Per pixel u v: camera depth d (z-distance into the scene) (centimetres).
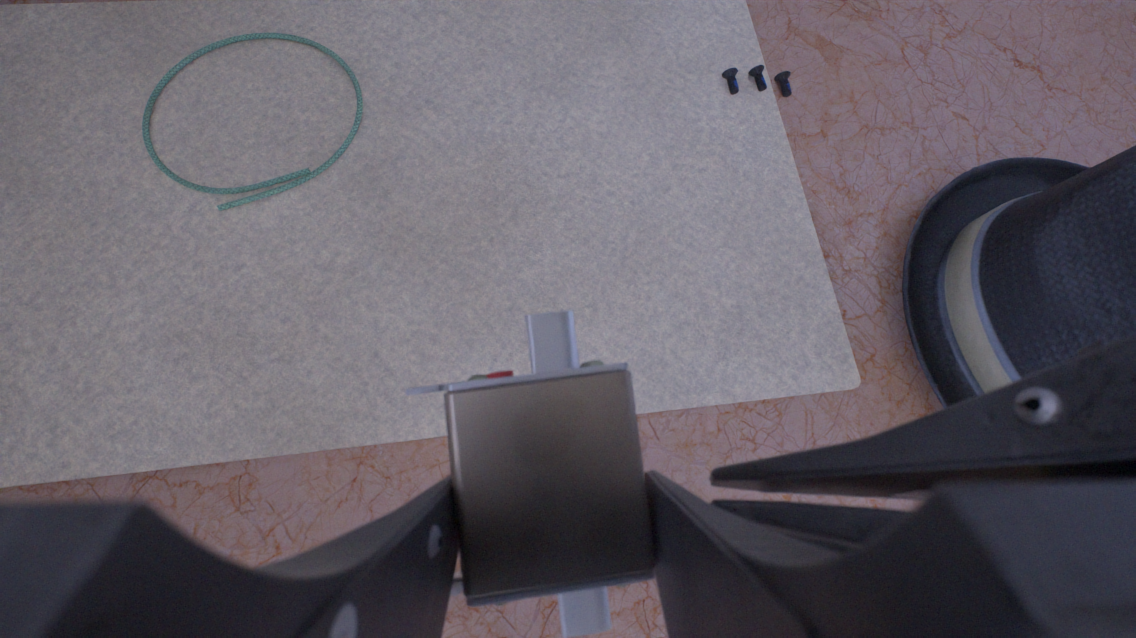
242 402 30.1
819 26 43.4
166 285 32.0
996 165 37.8
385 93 37.7
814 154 39.1
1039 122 41.7
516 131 37.4
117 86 36.3
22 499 28.0
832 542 13.2
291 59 38.0
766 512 12.0
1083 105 42.6
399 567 9.3
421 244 34.0
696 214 36.2
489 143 36.9
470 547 12.7
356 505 29.1
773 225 36.4
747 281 34.8
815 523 11.1
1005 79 43.0
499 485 12.8
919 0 45.2
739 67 40.8
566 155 37.1
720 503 13.1
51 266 31.8
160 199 33.8
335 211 34.4
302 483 29.3
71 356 30.2
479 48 39.6
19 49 36.7
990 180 38.6
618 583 12.8
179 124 35.6
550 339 14.5
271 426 29.7
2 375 29.6
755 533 9.3
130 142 34.9
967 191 38.3
